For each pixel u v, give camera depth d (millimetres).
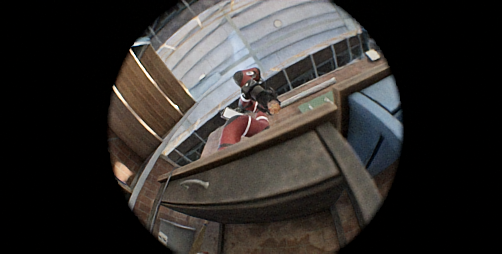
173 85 1036
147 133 595
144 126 554
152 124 984
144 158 816
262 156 277
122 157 609
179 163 4598
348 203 456
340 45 3183
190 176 388
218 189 269
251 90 559
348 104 266
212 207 254
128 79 611
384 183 364
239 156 312
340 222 372
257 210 246
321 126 240
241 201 218
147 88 718
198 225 849
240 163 300
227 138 569
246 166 280
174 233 531
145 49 693
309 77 3889
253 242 560
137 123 533
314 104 1234
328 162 175
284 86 3605
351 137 328
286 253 417
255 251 499
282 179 204
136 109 837
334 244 325
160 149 613
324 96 1229
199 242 554
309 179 175
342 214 433
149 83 693
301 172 193
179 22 1869
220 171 319
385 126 139
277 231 562
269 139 270
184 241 554
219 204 262
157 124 988
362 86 229
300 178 186
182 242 532
